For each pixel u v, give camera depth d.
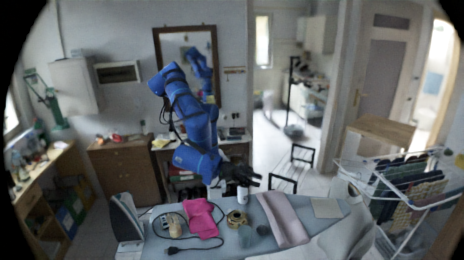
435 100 4.015
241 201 1.116
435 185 1.185
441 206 1.114
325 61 4.375
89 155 1.887
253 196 1.183
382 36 2.114
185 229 0.983
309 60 4.888
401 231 1.864
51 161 1.674
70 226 1.856
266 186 2.626
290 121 4.555
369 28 2.056
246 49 1.970
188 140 0.841
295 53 5.193
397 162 1.451
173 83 0.910
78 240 1.868
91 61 1.720
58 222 1.674
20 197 1.239
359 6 1.948
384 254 1.662
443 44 3.425
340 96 2.374
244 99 2.206
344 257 1.335
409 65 2.323
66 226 1.794
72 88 1.693
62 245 1.674
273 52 5.099
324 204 1.108
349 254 1.312
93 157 1.903
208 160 0.822
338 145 2.661
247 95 2.170
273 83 5.455
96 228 2.021
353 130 2.130
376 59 2.245
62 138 2.054
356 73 2.263
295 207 1.102
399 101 2.532
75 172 2.221
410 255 1.472
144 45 1.819
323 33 3.736
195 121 0.780
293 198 1.163
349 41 2.099
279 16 4.747
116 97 1.979
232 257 0.856
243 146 2.070
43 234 1.698
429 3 2.002
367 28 2.053
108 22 1.676
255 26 4.848
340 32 2.079
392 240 1.739
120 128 2.124
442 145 1.929
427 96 4.205
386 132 2.019
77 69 1.634
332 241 1.530
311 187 2.591
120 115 2.064
